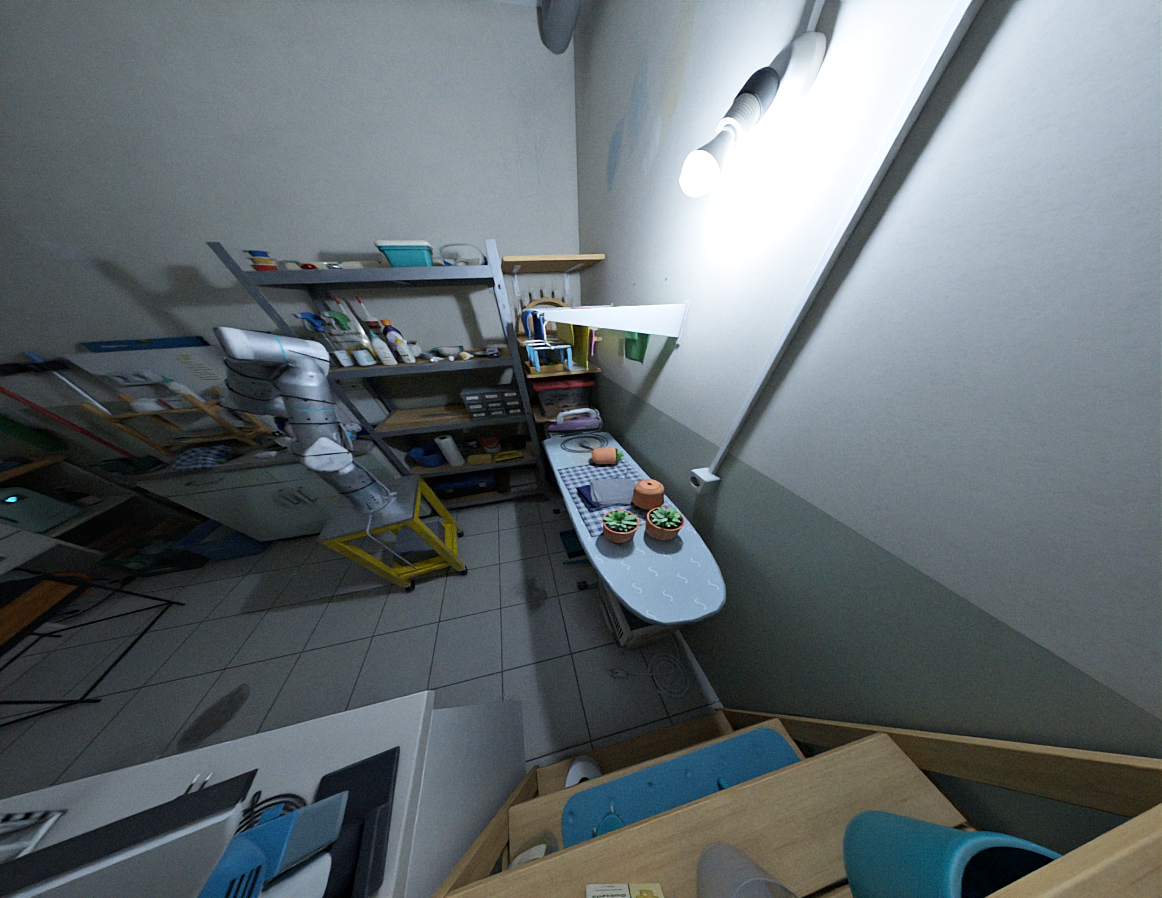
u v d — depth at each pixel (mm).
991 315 247
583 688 1017
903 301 297
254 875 207
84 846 166
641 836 330
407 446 1718
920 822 288
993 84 220
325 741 391
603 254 957
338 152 888
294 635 1230
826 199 339
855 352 349
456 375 1530
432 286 1181
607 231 916
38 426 1252
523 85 867
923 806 340
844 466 394
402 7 735
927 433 304
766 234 420
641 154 654
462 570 1430
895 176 281
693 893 297
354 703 1006
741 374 530
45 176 810
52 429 1308
